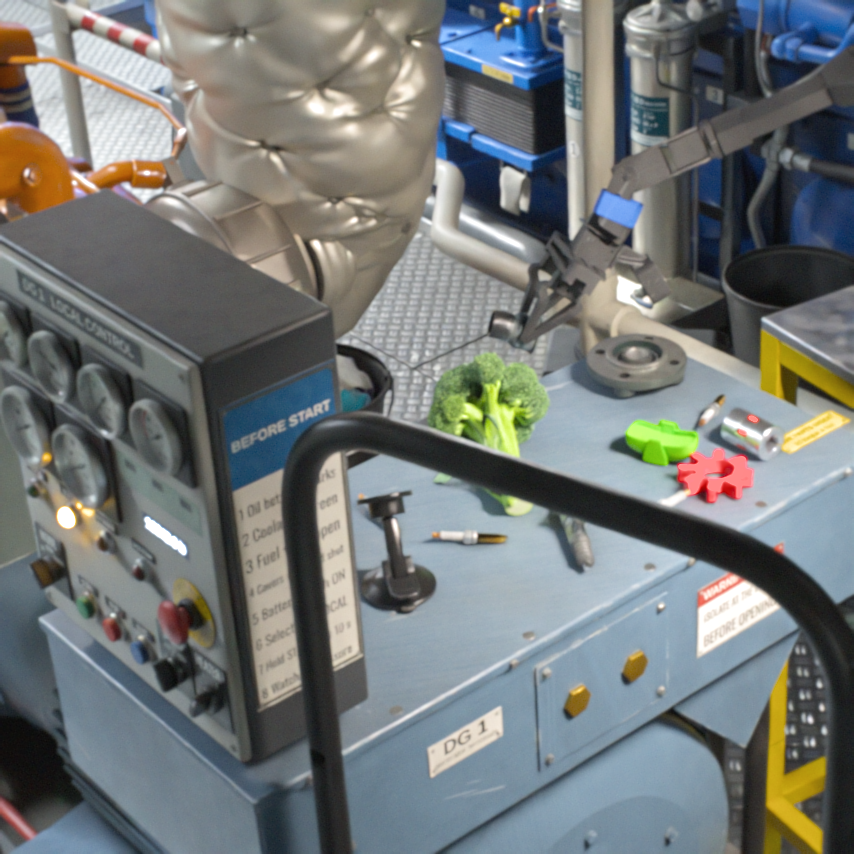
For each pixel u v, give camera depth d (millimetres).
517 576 2008
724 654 2131
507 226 4665
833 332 2369
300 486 1556
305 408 1626
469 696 1881
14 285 1747
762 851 2533
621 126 4086
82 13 4093
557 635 1927
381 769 1837
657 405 2281
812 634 1303
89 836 2582
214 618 1672
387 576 1977
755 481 2131
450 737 1883
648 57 3827
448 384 2147
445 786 1907
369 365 3688
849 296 2445
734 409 2184
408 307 4409
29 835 2730
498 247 4636
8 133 2543
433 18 2622
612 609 1969
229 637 1672
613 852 2180
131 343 1600
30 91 3520
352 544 1721
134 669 1857
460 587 1997
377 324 4349
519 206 4506
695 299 4214
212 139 2634
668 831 2231
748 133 2172
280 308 1611
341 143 2592
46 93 5689
